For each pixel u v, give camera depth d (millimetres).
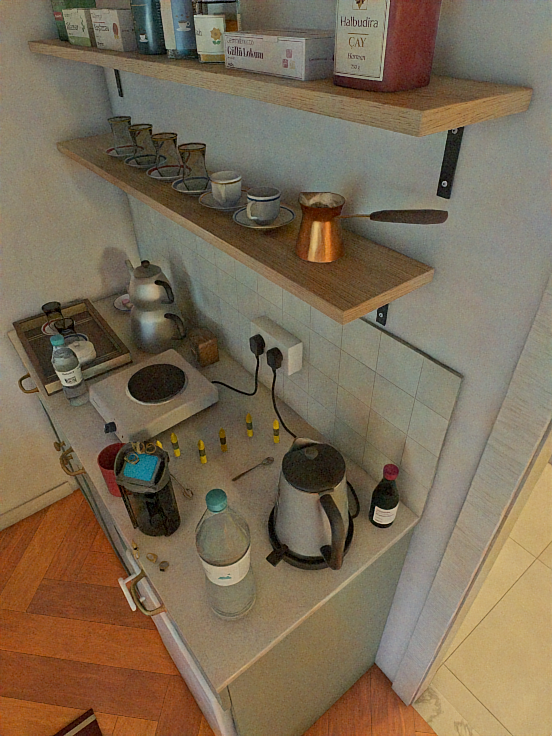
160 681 1555
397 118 461
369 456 1090
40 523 2030
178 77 741
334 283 710
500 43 543
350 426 1103
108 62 916
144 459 917
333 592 909
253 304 1238
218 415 1287
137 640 1656
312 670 1130
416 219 617
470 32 564
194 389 1275
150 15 833
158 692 1530
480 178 629
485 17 544
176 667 1588
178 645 1065
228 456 1174
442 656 1324
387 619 1381
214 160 1132
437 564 1066
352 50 512
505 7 523
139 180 1112
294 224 888
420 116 441
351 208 839
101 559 1898
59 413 1302
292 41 574
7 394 1736
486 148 606
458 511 936
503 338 699
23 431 1852
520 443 733
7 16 1220
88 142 1408
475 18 553
